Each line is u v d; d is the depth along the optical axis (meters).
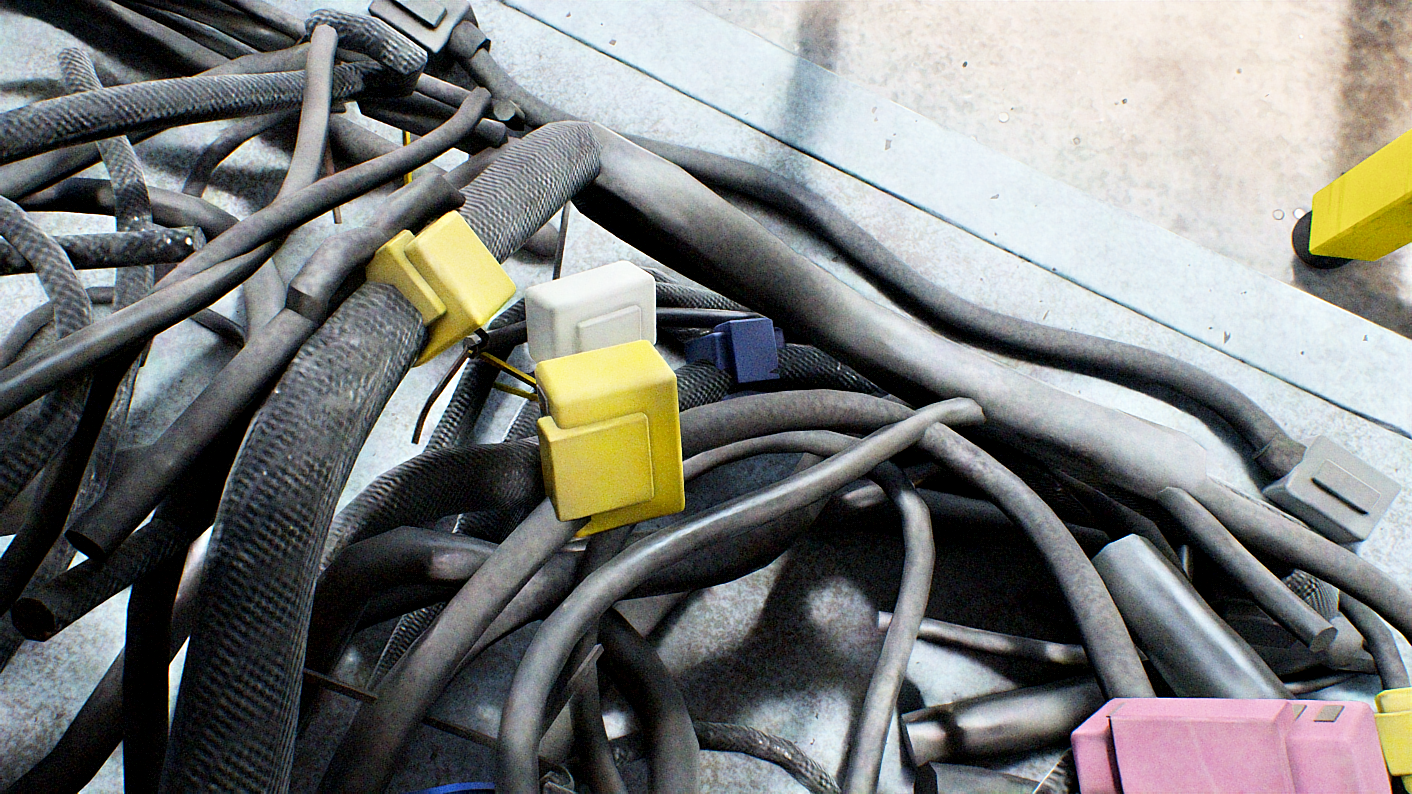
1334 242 0.617
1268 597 0.355
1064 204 0.561
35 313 0.552
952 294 0.546
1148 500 0.417
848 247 0.549
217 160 0.479
